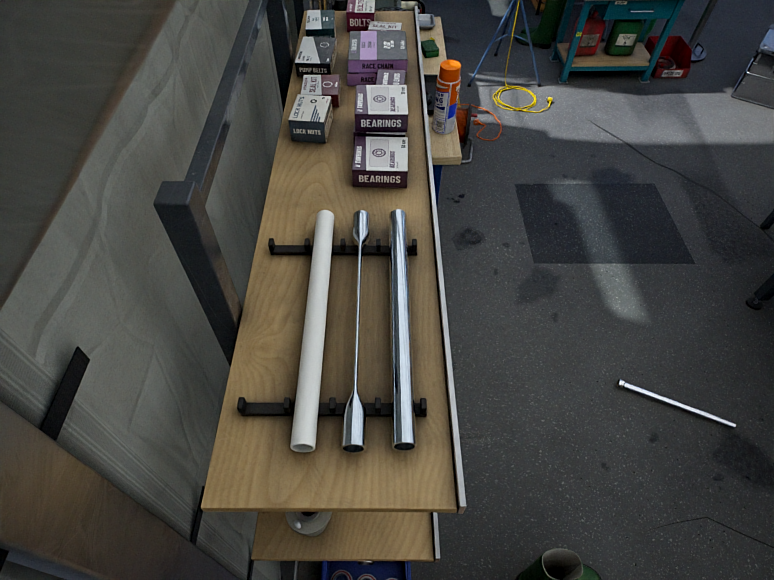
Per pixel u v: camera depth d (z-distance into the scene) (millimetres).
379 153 920
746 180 3091
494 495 1954
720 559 1824
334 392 669
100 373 546
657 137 3363
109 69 111
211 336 933
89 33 105
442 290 759
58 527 433
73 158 131
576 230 2836
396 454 617
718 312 2488
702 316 2473
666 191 3034
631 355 2338
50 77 113
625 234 2815
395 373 647
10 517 377
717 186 3059
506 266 2673
